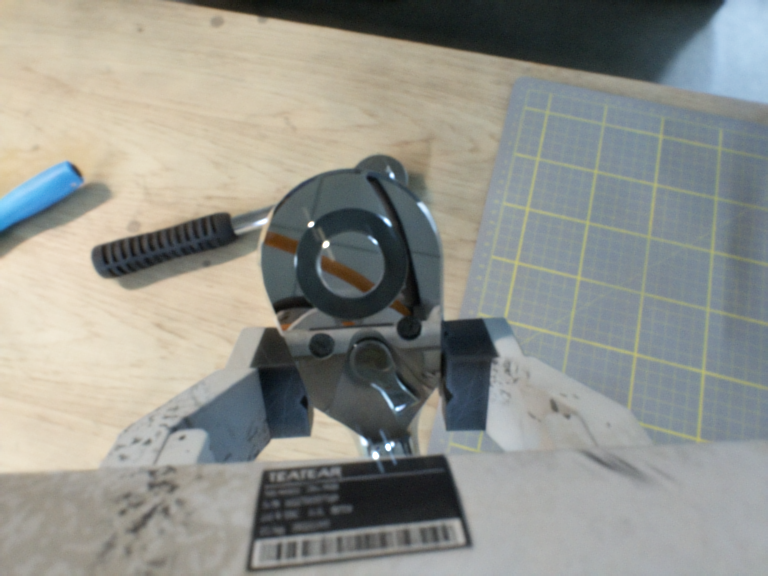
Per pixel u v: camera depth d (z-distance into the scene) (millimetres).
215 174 431
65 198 428
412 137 437
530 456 58
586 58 1501
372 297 88
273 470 56
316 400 90
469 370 91
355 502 51
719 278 385
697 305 379
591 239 399
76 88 465
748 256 390
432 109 446
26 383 377
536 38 1531
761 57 1485
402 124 442
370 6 1591
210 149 439
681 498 51
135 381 375
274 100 454
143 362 380
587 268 391
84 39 484
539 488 52
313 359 89
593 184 414
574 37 1528
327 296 88
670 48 1505
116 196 427
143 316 392
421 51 468
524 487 53
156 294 397
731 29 1521
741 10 1544
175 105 456
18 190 396
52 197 404
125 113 455
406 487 53
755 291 381
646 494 51
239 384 86
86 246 413
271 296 87
